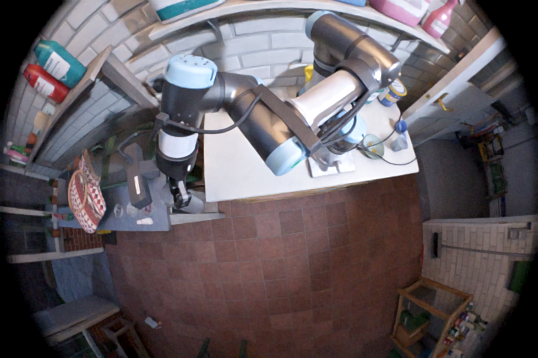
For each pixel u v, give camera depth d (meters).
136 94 0.422
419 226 1.294
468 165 1.357
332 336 1.149
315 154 0.553
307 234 1.350
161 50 0.326
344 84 0.171
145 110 0.547
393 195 1.367
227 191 0.569
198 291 1.288
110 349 0.541
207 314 1.241
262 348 1.154
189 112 0.168
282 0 0.192
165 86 0.137
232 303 1.263
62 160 0.547
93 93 0.328
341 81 0.171
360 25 0.304
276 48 0.433
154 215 0.554
